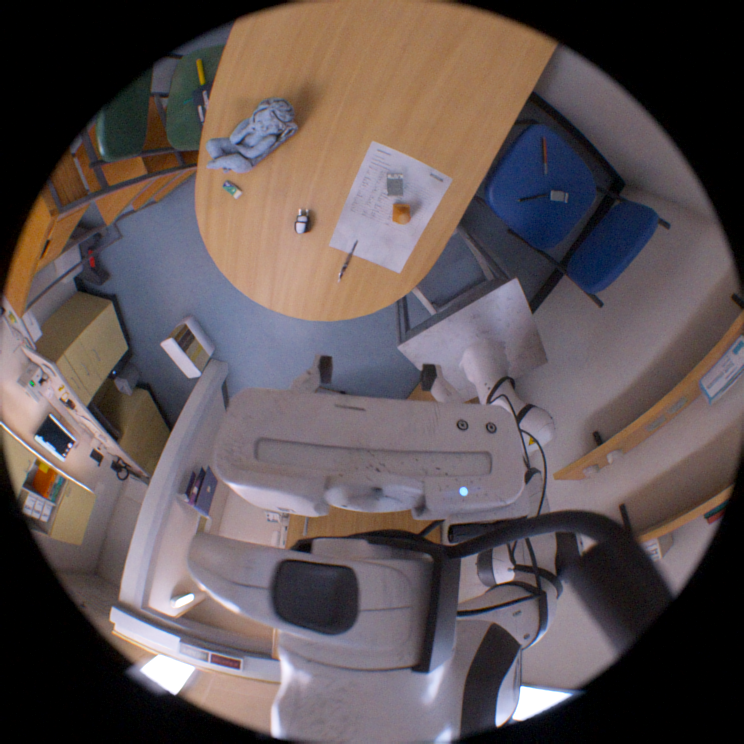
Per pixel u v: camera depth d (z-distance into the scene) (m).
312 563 0.061
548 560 0.293
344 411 0.157
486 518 0.126
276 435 0.141
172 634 0.605
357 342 1.844
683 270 0.482
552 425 0.529
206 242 0.593
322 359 0.200
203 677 0.686
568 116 0.554
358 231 0.594
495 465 0.137
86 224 0.937
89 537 1.448
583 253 0.657
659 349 0.614
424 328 0.791
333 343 1.858
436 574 0.070
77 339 1.066
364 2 0.145
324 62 0.272
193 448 1.692
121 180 0.541
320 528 1.441
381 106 0.360
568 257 1.188
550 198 0.645
